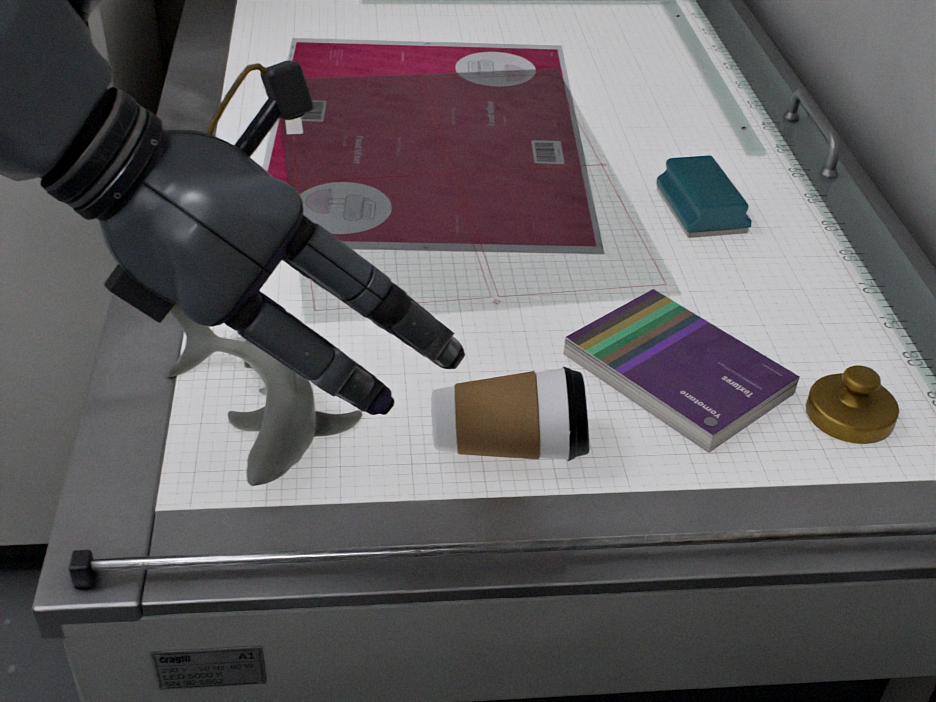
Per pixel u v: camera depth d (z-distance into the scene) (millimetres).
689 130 1208
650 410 851
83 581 701
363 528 753
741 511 778
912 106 1096
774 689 910
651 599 741
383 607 722
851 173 1148
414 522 759
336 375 581
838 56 1258
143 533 743
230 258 527
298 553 712
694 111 1242
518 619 742
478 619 738
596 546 730
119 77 1357
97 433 814
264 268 540
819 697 923
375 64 1301
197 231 518
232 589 710
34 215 1423
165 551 731
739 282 992
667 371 864
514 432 772
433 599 721
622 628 758
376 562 731
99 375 863
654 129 1206
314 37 1354
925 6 1066
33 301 1505
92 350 1565
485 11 1435
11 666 1721
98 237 1451
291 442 773
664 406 837
